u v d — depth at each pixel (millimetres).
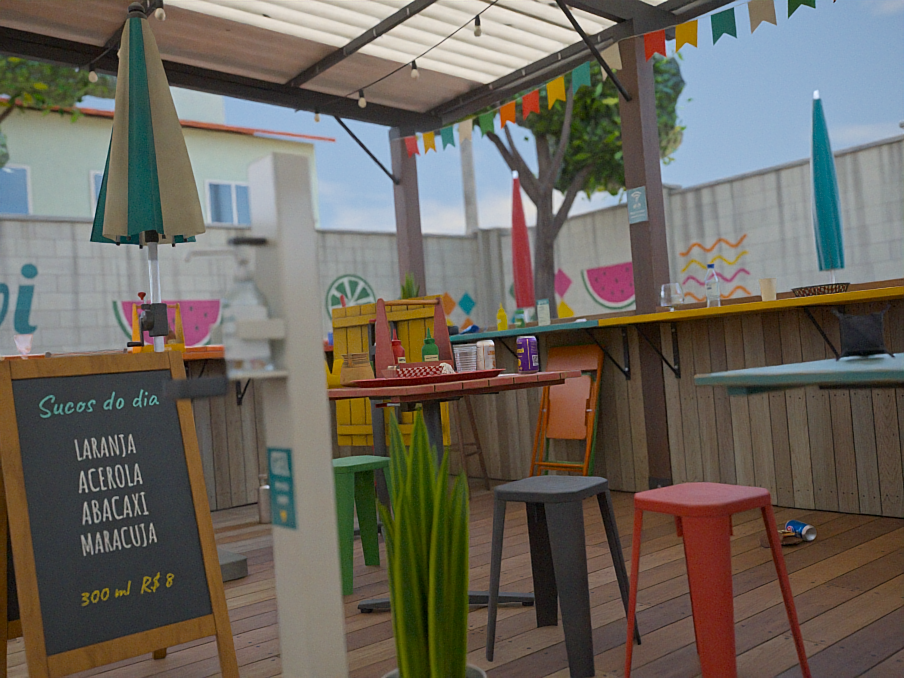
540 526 2445
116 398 2131
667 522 3789
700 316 3850
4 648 2166
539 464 4776
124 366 2166
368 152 6000
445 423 3866
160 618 2014
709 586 1804
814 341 3764
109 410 2111
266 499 4536
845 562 2920
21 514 1909
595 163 10735
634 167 4484
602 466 4765
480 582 3017
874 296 3160
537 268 10331
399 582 1543
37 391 2026
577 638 2080
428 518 1595
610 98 9796
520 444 5287
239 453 5191
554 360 4917
